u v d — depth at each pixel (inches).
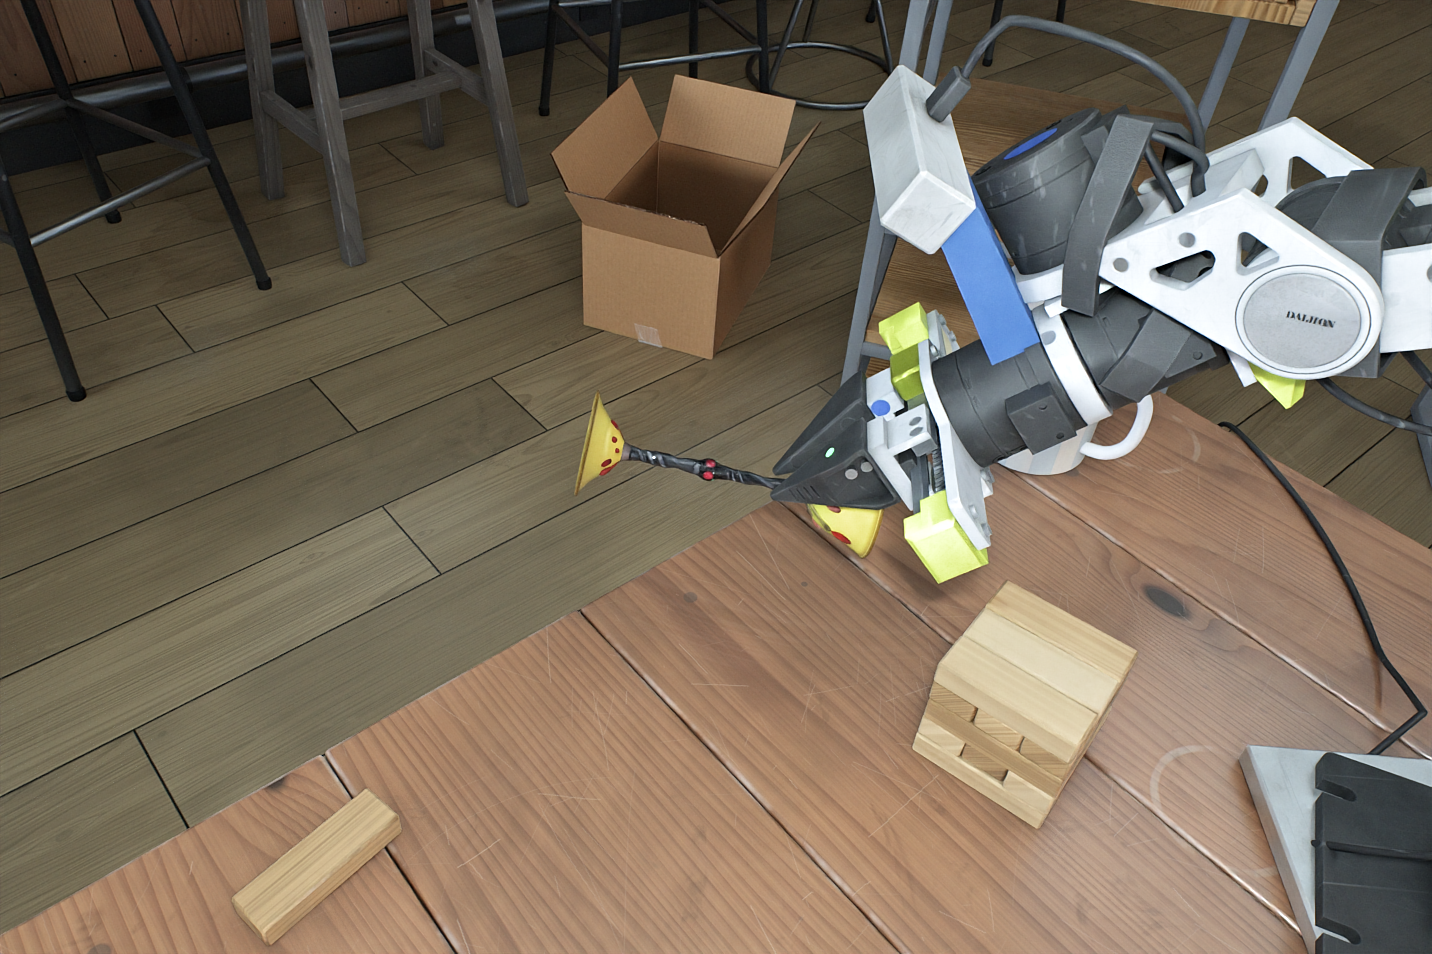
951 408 19.22
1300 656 26.55
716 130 87.38
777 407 78.90
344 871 20.76
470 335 82.71
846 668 25.38
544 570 66.23
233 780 54.96
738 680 24.93
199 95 100.63
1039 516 29.48
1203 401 82.63
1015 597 23.32
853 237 96.63
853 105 114.72
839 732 24.10
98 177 87.19
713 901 21.15
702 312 79.81
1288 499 30.62
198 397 75.58
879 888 21.56
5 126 79.01
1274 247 15.32
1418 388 85.52
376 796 21.66
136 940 19.99
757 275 88.96
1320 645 26.85
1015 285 18.05
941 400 19.31
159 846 21.28
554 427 75.74
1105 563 28.38
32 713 57.03
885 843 22.26
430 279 87.69
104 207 72.02
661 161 89.62
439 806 22.22
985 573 27.84
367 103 88.44
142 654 60.05
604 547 67.91
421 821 21.96
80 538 65.75
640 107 86.52
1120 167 16.44
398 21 108.88
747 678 24.99
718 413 77.98
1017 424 18.57
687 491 72.00
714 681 24.87
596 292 81.96
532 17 118.30
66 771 54.79
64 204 91.93
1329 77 128.91
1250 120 119.19
